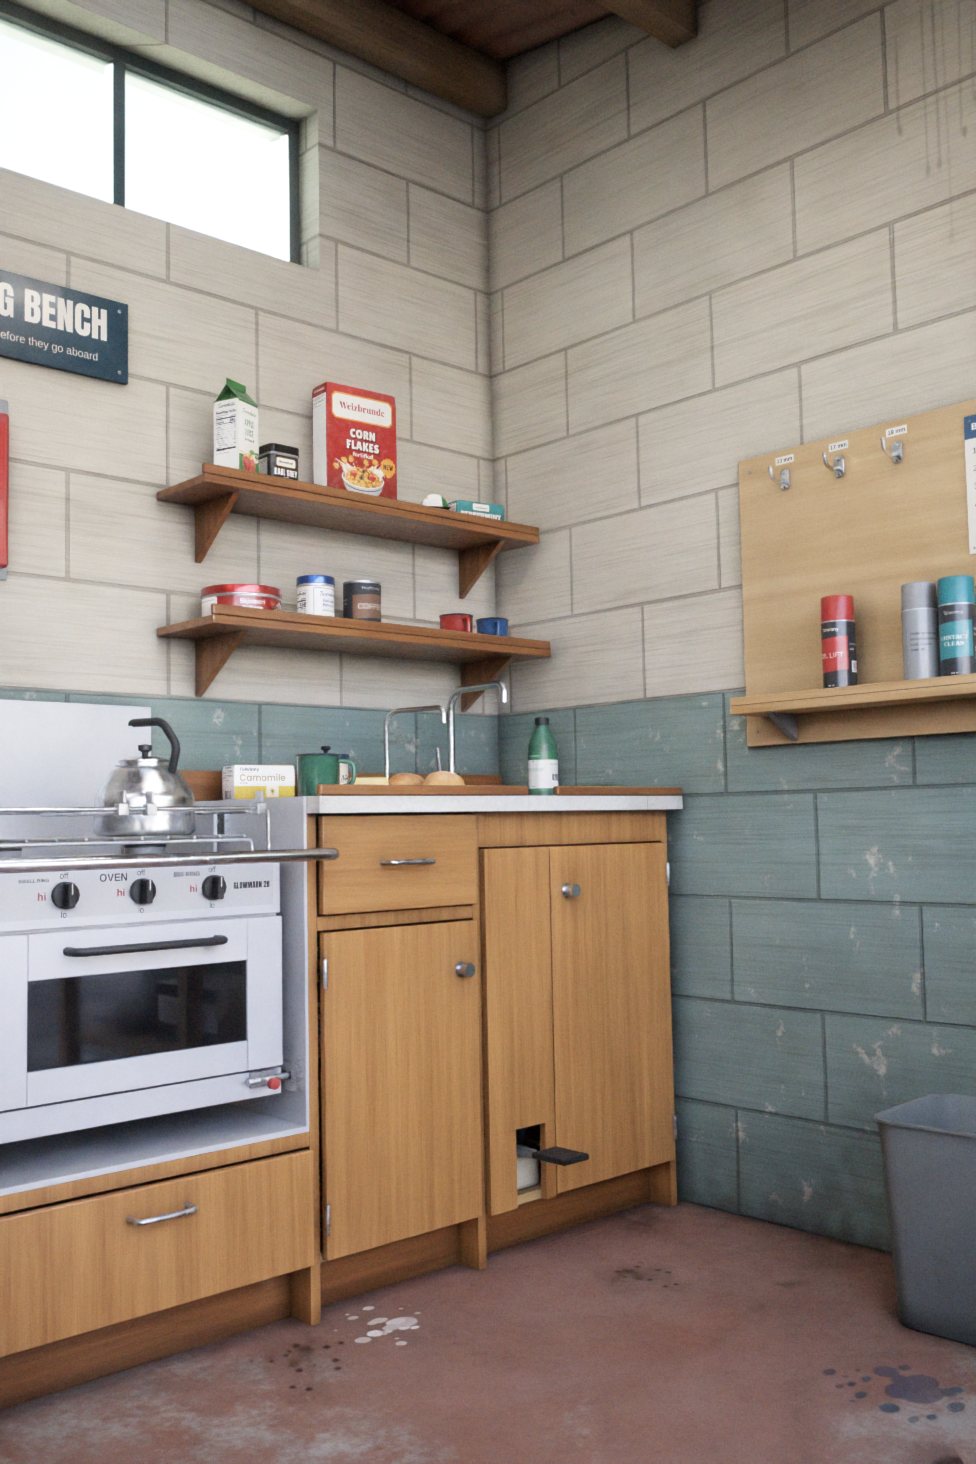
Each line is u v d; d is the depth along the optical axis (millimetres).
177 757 2344
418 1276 2461
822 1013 2668
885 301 2616
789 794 2744
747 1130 2794
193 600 2822
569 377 3258
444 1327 2209
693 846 2925
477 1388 1968
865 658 2600
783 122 2811
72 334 2656
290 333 3040
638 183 3111
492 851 2559
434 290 3355
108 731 2641
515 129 3434
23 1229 1888
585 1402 1914
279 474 2833
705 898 2896
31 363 2602
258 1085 2227
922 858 2517
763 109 2850
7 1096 1930
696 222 2977
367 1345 2139
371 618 2955
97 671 2661
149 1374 2042
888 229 2616
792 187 2788
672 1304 2294
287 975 2303
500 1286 2400
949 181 2522
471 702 3304
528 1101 2581
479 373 3445
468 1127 2471
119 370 2722
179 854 2013
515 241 3420
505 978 2561
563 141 3301
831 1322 2198
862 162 2665
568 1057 2663
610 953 2768
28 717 2530
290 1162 2200
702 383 2949
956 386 2498
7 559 2497
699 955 2903
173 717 2771
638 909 2837
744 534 2826
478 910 2545
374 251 3228
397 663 3194
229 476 2670
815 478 2699
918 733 2510
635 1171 2891
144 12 2832
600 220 3198
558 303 3295
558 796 2659
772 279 2818
